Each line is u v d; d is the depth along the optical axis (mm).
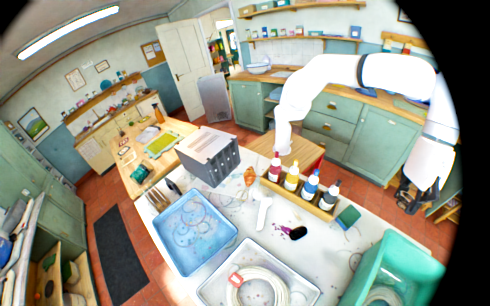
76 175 2713
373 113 822
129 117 2560
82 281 1161
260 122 2021
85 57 1836
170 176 859
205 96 2463
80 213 1879
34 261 965
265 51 1726
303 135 1599
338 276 331
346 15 720
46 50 1091
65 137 2252
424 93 97
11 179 916
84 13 926
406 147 688
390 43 565
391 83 143
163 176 980
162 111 2967
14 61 726
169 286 1136
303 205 514
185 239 572
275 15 1235
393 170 873
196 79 2726
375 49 734
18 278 473
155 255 1374
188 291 435
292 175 537
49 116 1861
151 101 2705
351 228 409
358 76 210
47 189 1376
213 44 3368
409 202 173
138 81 2779
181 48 2211
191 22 1997
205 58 2580
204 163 586
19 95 1288
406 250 202
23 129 1557
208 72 2796
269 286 385
